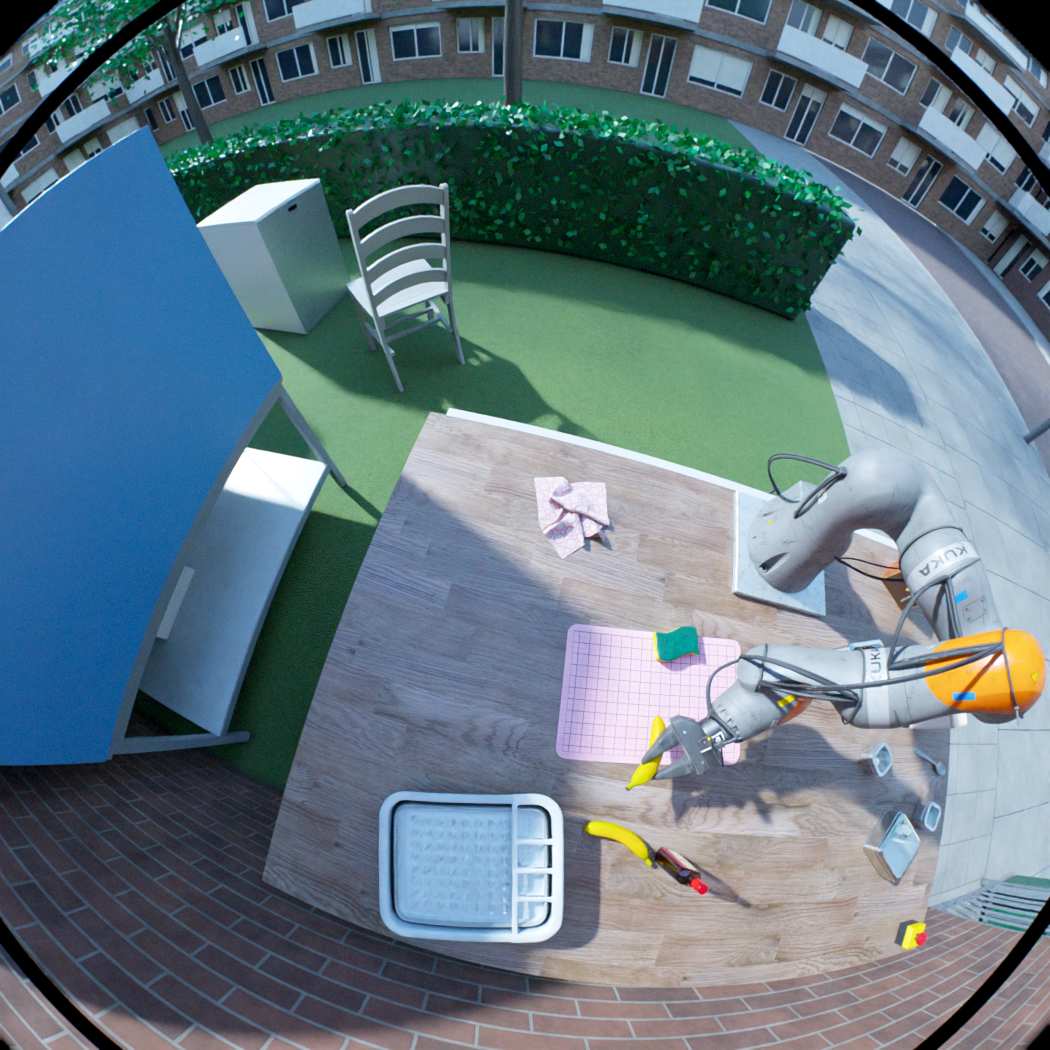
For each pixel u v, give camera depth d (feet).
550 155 6.258
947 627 1.330
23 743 1.298
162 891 1.505
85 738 1.853
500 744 2.449
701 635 2.777
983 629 1.177
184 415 2.516
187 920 1.396
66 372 1.417
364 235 8.928
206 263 2.171
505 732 2.481
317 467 5.028
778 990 1.683
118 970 0.736
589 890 2.070
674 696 2.591
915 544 1.532
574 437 3.439
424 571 2.896
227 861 2.224
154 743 2.645
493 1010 1.568
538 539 3.031
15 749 1.223
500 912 1.905
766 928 1.887
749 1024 1.365
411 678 2.593
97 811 1.809
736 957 1.809
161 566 2.604
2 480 1.154
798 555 2.560
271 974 1.322
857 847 2.081
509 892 1.958
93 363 1.590
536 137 6.001
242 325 2.814
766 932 1.873
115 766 2.569
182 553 2.844
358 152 6.614
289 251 5.711
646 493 3.233
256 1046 0.786
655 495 3.230
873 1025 0.940
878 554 3.118
